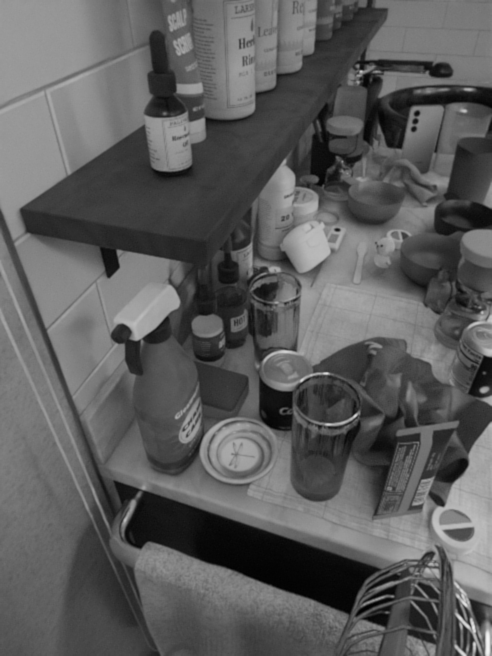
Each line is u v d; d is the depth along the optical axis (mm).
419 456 458
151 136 421
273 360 610
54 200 410
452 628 220
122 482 615
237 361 739
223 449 609
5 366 427
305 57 785
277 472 591
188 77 463
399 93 1668
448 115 1762
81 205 402
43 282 451
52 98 414
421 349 750
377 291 867
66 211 394
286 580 633
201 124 499
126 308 444
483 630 502
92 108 467
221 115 550
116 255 549
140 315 436
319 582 603
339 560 550
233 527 588
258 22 583
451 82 2202
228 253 665
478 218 996
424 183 1156
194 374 545
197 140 504
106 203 404
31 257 430
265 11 578
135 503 618
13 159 388
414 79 2244
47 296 461
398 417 599
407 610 394
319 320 807
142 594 589
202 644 595
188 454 583
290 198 872
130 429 646
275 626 512
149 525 672
